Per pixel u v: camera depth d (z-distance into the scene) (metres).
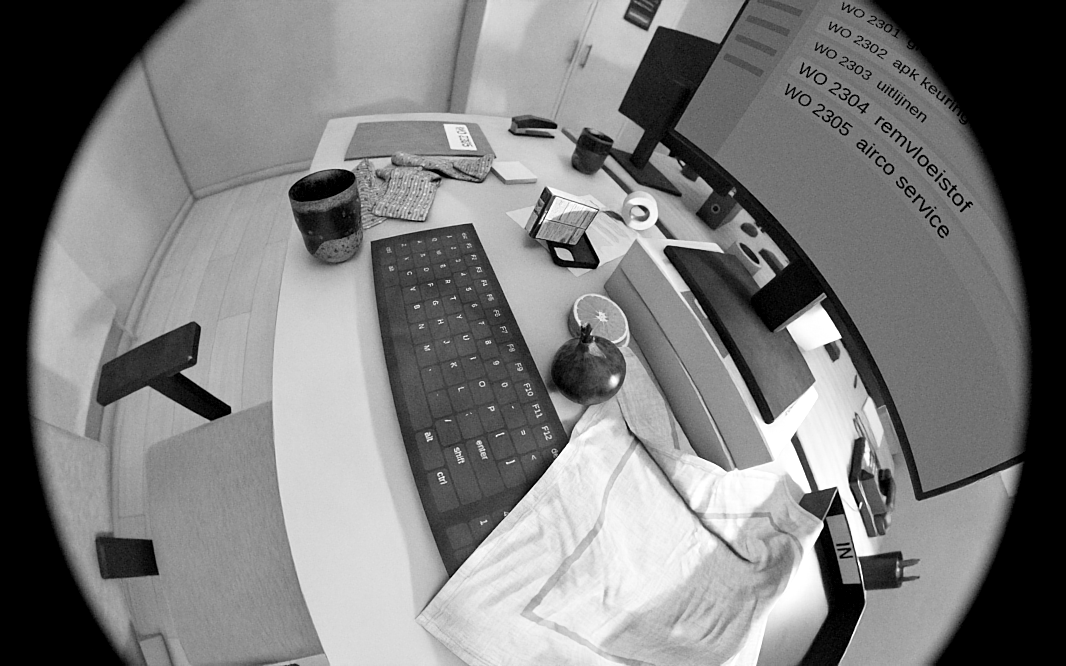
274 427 0.207
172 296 0.802
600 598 0.210
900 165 0.088
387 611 0.170
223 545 0.272
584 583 0.201
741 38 0.154
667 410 0.323
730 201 0.610
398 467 0.230
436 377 0.260
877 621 0.342
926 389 0.110
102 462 0.157
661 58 0.534
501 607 0.183
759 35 0.135
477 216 0.414
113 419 0.471
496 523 0.215
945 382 0.092
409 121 0.548
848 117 0.111
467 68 1.116
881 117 0.083
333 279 0.296
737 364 0.261
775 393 0.248
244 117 0.902
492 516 0.217
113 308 0.477
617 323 0.347
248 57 0.616
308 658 0.476
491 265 0.336
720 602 0.210
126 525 0.360
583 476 0.245
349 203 0.250
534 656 0.168
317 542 0.178
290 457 0.202
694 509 0.273
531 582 0.196
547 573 0.202
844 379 0.600
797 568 0.204
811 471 0.376
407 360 0.262
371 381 0.257
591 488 0.242
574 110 1.467
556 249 0.421
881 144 0.096
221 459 0.332
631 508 0.264
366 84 1.159
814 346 0.529
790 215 0.206
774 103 0.169
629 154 0.784
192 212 1.034
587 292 0.393
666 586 0.231
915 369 0.120
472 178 0.461
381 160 0.440
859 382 0.657
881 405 0.313
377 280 0.295
